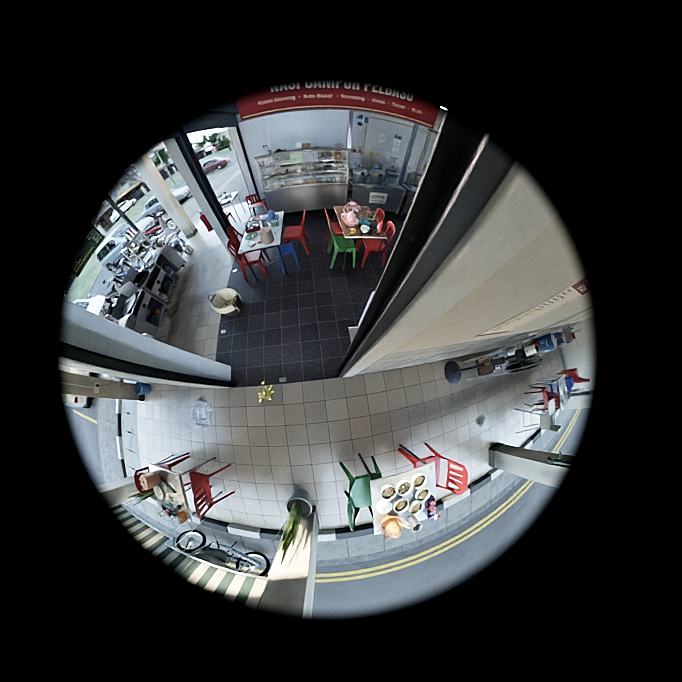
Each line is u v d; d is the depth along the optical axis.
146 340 0.793
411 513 0.898
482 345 1.292
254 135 1.763
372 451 1.786
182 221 2.741
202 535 1.142
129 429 1.672
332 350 2.197
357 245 2.695
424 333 0.575
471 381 2.024
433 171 0.108
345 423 1.906
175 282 2.733
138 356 0.709
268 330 2.295
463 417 1.859
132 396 1.637
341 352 2.190
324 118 1.597
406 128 1.652
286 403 1.983
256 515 1.456
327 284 2.541
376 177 2.396
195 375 1.358
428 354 1.204
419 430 1.845
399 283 0.352
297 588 0.392
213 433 1.822
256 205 2.924
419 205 0.165
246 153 2.197
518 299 0.301
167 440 1.717
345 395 2.015
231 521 1.378
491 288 0.257
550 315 0.478
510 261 0.162
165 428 1.779
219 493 1.487
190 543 0.886
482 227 0.112
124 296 1.618
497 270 0.183
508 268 0.181
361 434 1.859
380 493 0.988
